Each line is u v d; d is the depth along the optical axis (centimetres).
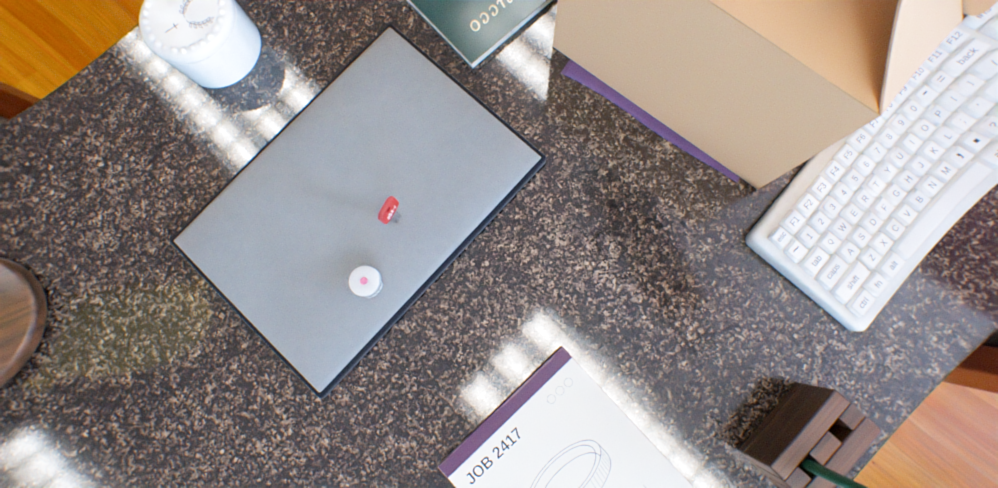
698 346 47.5
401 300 47.8
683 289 48.5
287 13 55.0
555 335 48.2
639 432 45.3
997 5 49.7
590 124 51.6
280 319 47.8
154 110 53.7
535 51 53.2
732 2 34.0
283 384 48.3
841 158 47.5
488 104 52.4
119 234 51.5
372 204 49.4
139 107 53.8
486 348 48.2
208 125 53.1
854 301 45.7
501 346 48.2
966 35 49.1
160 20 48.3
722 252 48.9
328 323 47.6
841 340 47.1
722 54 37.5
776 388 46.6
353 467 46.8
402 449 46.9
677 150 50.8
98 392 48.8
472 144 50.1
